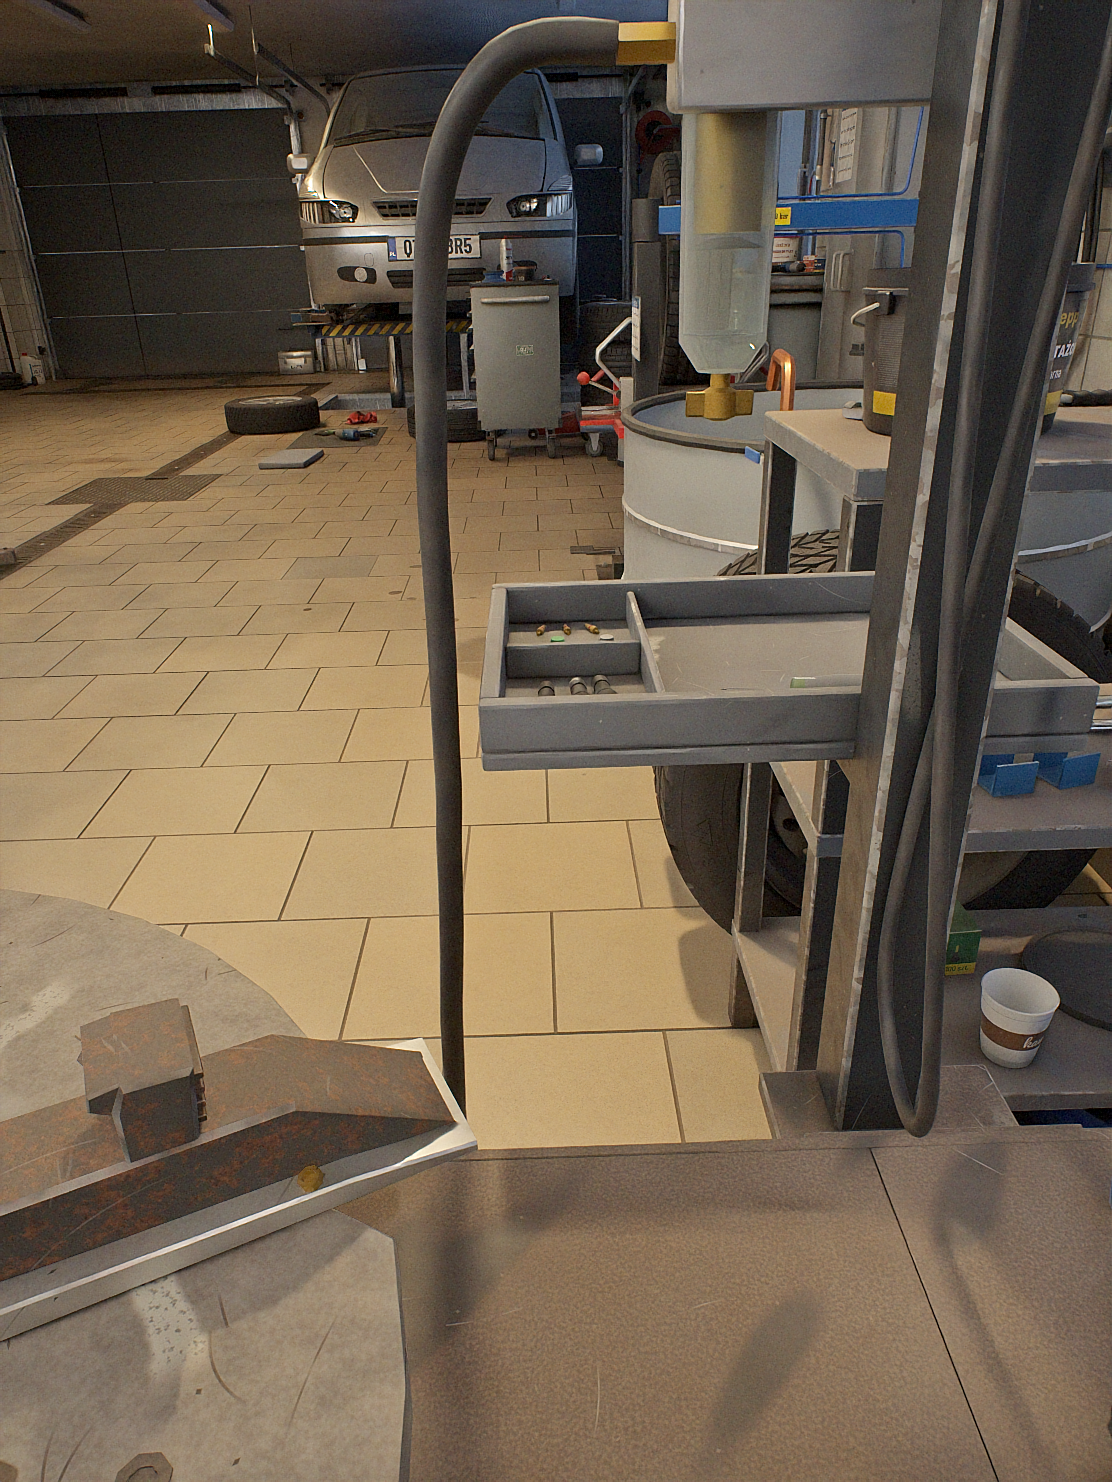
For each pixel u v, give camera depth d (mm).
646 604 740
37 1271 289
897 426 460
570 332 6392
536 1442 396
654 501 1890
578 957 1495
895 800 503
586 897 1636
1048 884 1342
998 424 423
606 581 737
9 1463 255
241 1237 306
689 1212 489
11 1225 280
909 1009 563
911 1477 380
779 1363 421
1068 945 1221
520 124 8441
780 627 723
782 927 1284
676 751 551
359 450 5769
